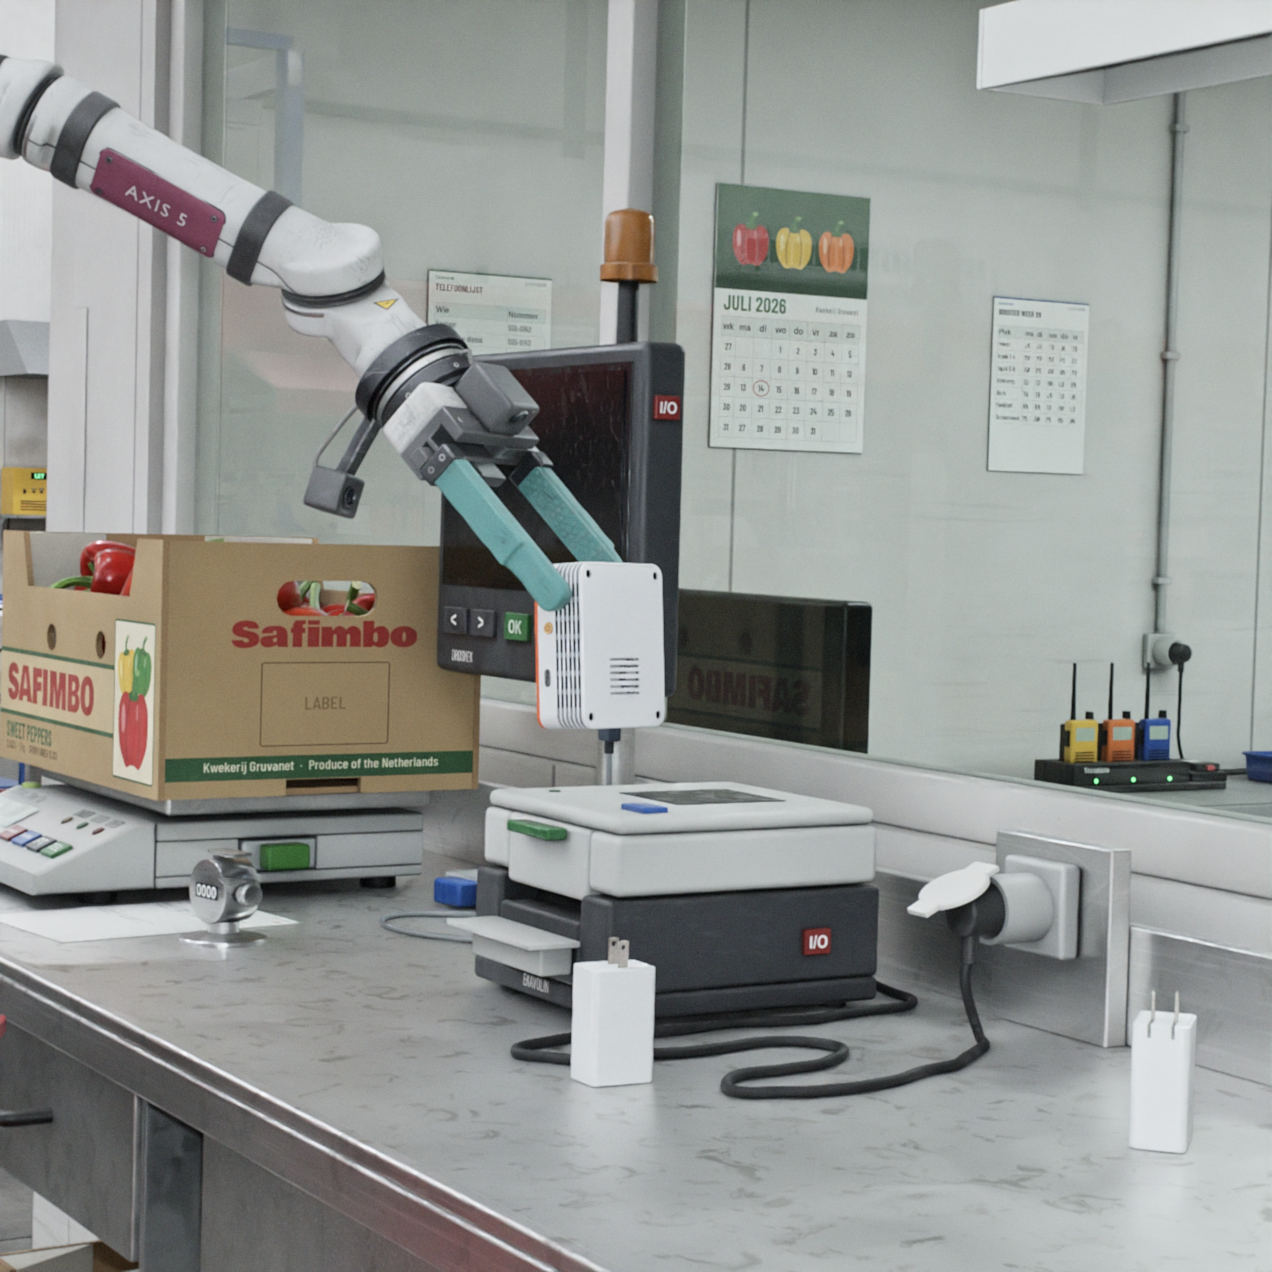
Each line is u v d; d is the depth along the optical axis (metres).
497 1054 1.649
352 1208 1.367
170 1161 1.734
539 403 2.114
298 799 2.284
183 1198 1.740
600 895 1.758
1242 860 1.741
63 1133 1.848
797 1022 1.766
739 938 1.781
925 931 1.916
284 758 2.237
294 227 1.479
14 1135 1.941
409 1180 1.310
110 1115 1.766
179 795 2.188
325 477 1.482
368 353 1.460
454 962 1.978
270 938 2.064
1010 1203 1.324
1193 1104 1.564
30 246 17.076
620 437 2.004
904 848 2.025
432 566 2.301
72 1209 1.831
